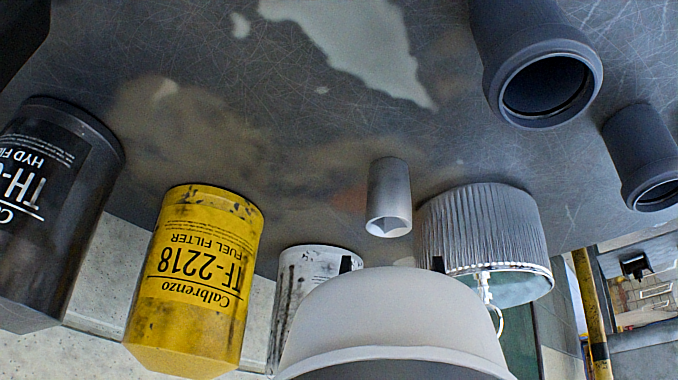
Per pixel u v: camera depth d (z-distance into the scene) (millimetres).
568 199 275
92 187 212
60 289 180
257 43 171
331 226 335
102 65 181
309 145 238
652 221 299
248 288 281
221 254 261
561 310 1931
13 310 150
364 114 211
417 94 195
